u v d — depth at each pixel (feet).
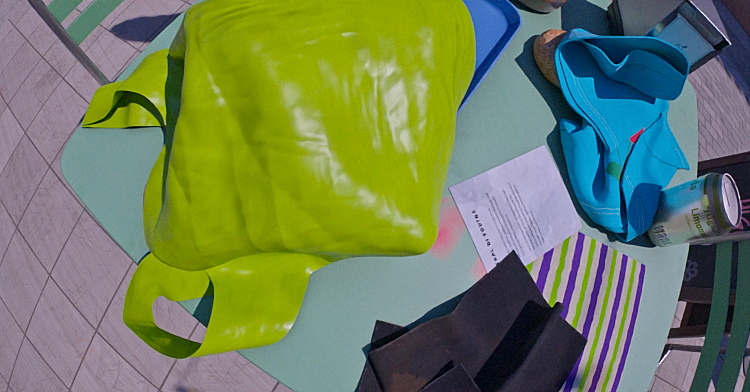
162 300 2.818
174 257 0.612
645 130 0.977
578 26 1.216
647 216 0.859
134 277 0.651
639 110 0.956
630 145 0.956
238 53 0.480
